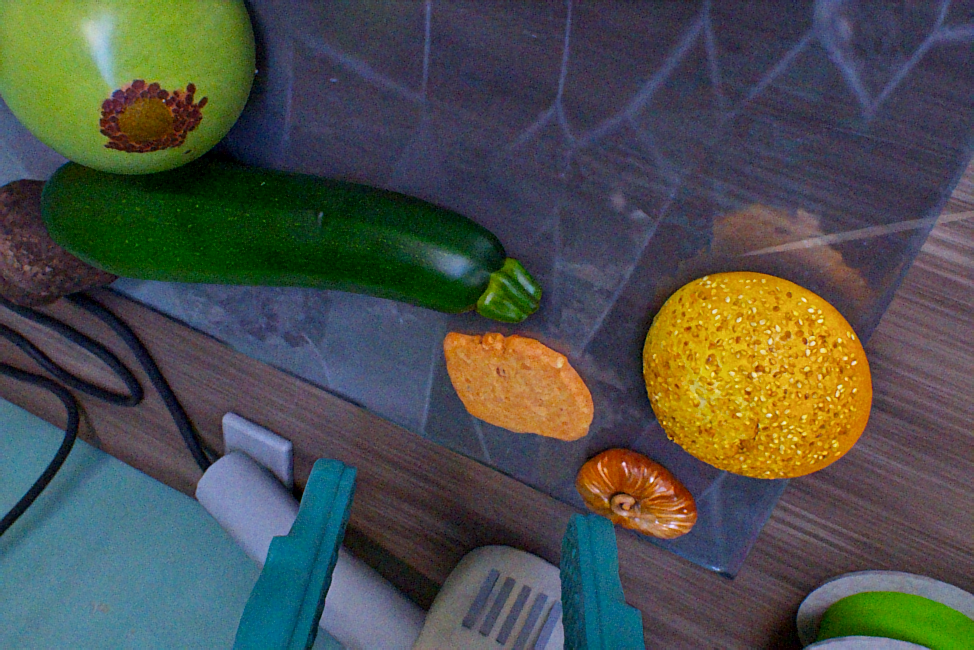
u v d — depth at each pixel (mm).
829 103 246
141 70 257
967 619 328
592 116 279
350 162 333
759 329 266
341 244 307
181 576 508
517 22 272
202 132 283
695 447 294
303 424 444
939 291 264
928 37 227
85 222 334
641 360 328
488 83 289
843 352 267
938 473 301
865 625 332
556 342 340
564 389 344
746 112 258
